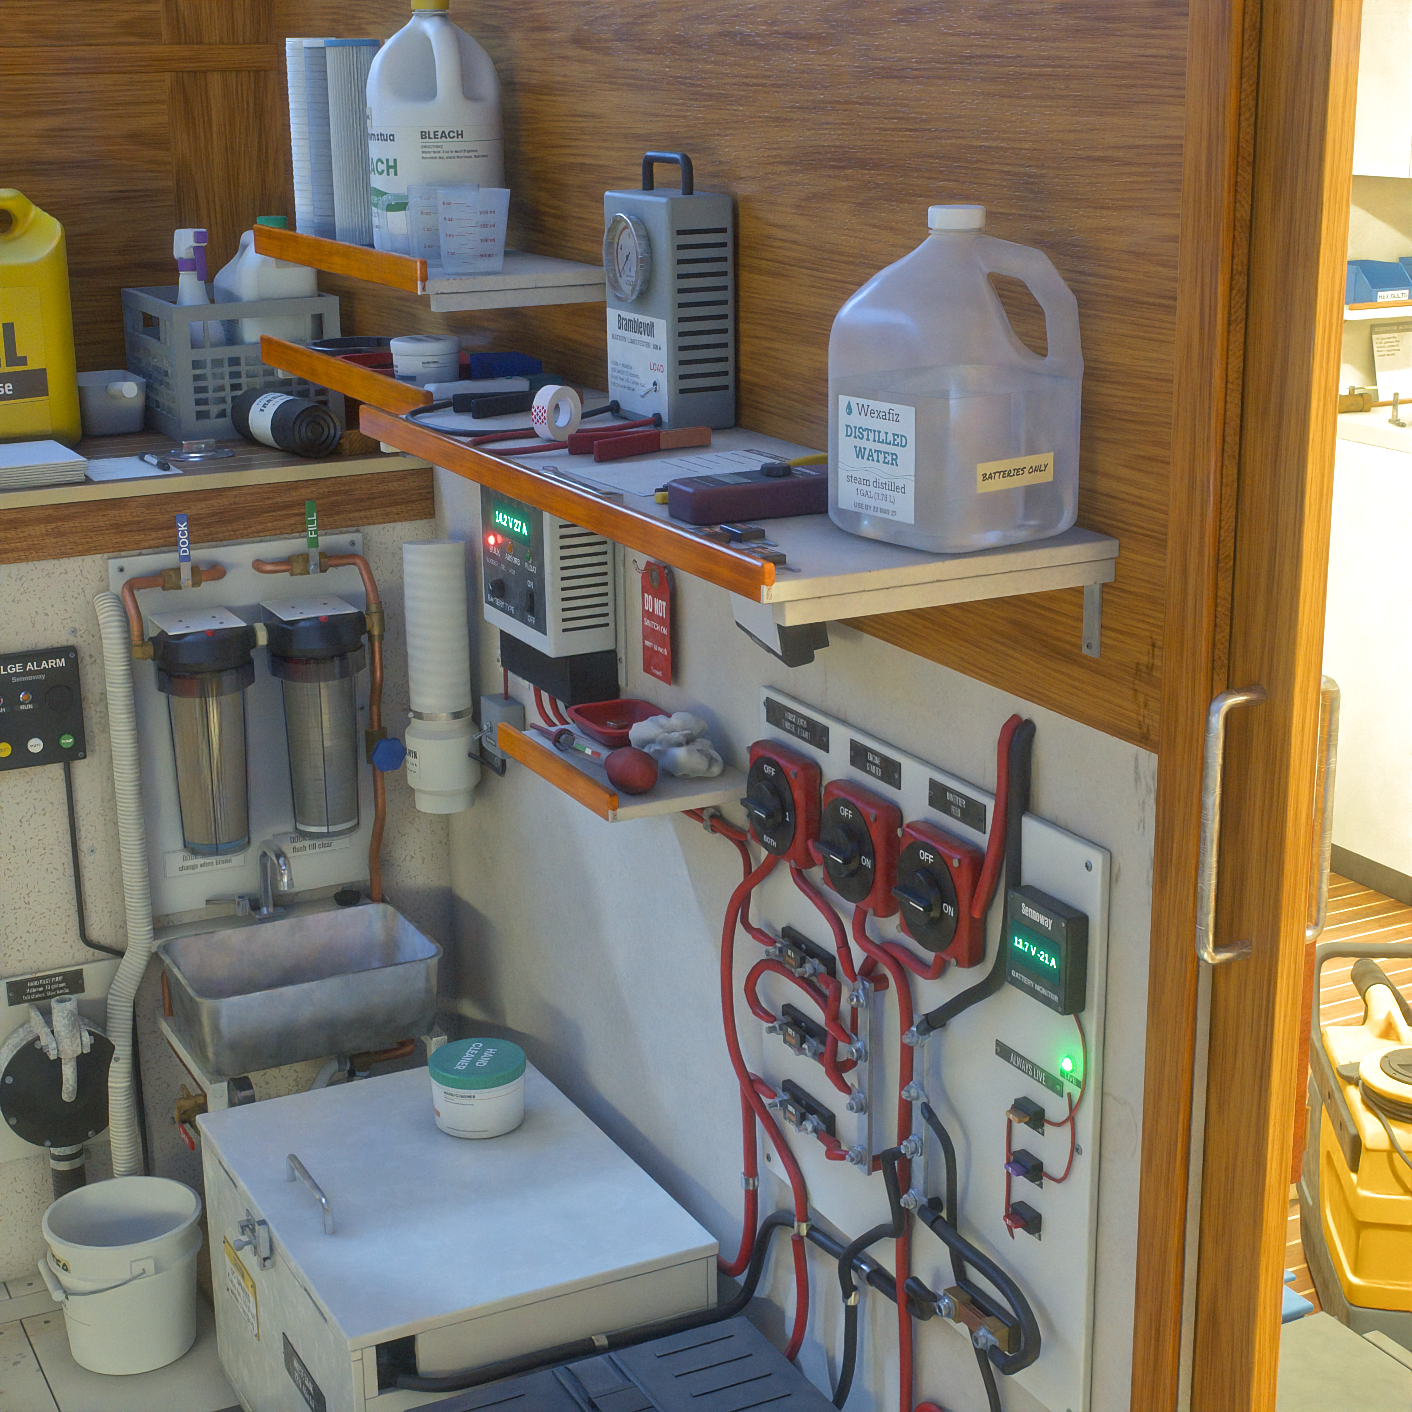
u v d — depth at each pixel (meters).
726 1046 2.585
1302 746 1.694
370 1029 3.036
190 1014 2.997
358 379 2.686
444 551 3.021
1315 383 1.617
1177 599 1.736
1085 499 1.843
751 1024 2.520
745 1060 2.545
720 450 2.220
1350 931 4.358
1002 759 1.969
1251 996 1.767
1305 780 1.703
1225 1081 1.810
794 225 2.198
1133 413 1.773
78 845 3.082
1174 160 1.688
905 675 2.129
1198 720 1.734
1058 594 1.894
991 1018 2.053
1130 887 1.860
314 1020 2.994
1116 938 1.887
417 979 3.045
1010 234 1.885
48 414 3.192
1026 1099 2.013
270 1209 2.636
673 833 2.634
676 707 2.581
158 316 3.302
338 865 3.246
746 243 2.288
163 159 3.506
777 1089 2.421
